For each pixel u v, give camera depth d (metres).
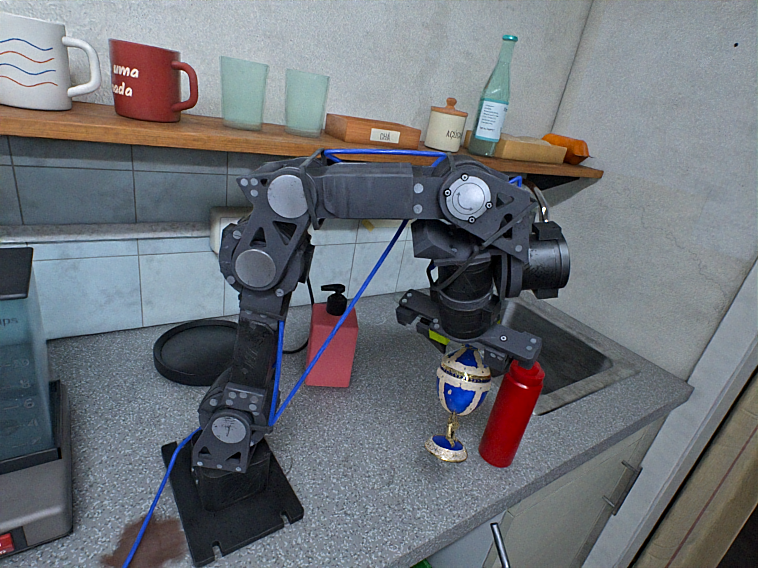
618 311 1.124
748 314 0.890
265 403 0.482
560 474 0.710
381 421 0.707
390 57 0.870
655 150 1.016
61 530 0.450
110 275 0.751
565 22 1.088
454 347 0.952
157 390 0.682
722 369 0.937
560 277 0.399
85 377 0.680
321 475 0.591
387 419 0.714
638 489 1.112
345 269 1.033
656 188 1.022
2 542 0.415
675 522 1.254
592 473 0.969
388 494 0.582
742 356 0.906
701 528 1.277
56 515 0.440
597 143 1.128
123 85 0.547
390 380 0.810
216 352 0.770
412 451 0.660
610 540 1.188
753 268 0.876
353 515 0.545
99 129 0.495
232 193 0.806
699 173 0.949
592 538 1.249
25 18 0.467
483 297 0.421
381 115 0.916
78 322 0.756
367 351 0.885
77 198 0.676
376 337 0.940
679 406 1.014
